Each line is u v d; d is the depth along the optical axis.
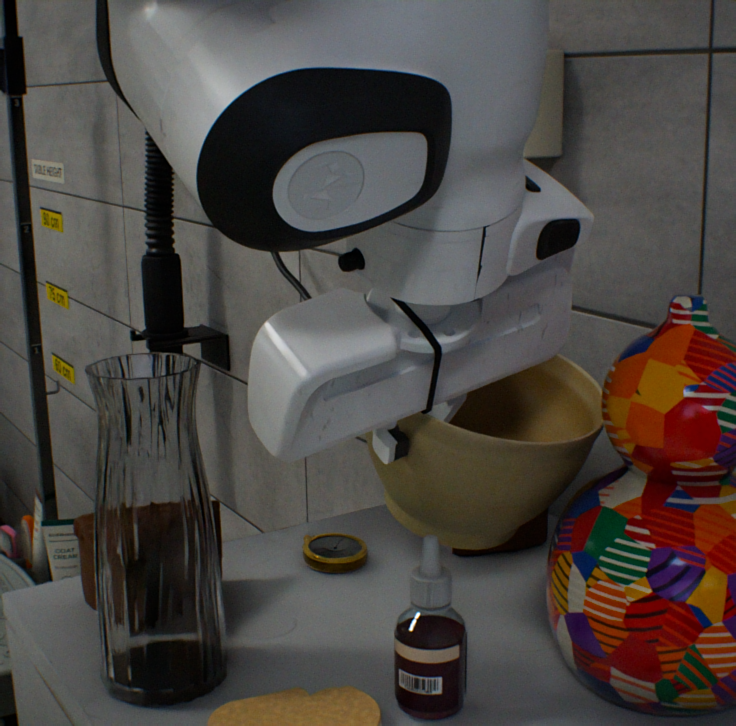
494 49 0.462
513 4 0.455
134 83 0.500
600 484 0.656
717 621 0.591
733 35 0.722
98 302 1.970
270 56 0.438
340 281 1.218
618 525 0.618
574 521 0.646
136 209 1.737
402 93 0.449
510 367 0.657
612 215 0.846
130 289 1.813
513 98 0.483
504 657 0.715
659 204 0.802
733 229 0.747
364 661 0.714
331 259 1.229
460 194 0.512
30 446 2.573
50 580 1.924
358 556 0.848
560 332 0.662
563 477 0.690
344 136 0.439
